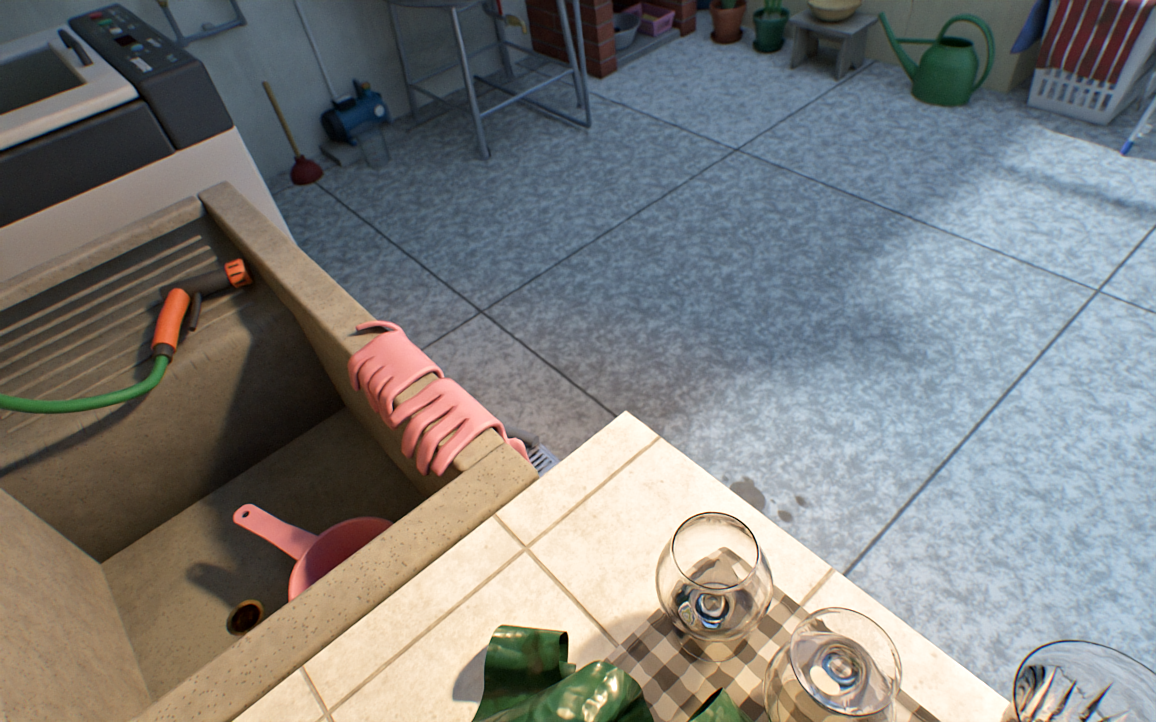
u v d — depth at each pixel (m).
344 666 0.553
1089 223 2.032
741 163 2.483
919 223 2.126
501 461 0.702
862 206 2.220
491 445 0.720
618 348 1.903
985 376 1.685
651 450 0.665
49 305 1.052
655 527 0.607
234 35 2.499
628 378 1.820
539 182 2.556
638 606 0.559
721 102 2.820
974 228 2.078
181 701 0.569
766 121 2.670
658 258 2.158
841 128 2.568
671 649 0.531
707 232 2.222
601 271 2.147
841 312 1.897
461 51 2.461
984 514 1.436
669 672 0.520
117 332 1.027
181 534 1.054
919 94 2.631
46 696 0.662
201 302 1.064
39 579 0.813
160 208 1.274
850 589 0.548
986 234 2.053
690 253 2.157
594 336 1.947
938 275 1.954
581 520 0.621
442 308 2.113
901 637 0.518
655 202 2.375
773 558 0.574
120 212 1.234
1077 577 1.324
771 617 0.539
